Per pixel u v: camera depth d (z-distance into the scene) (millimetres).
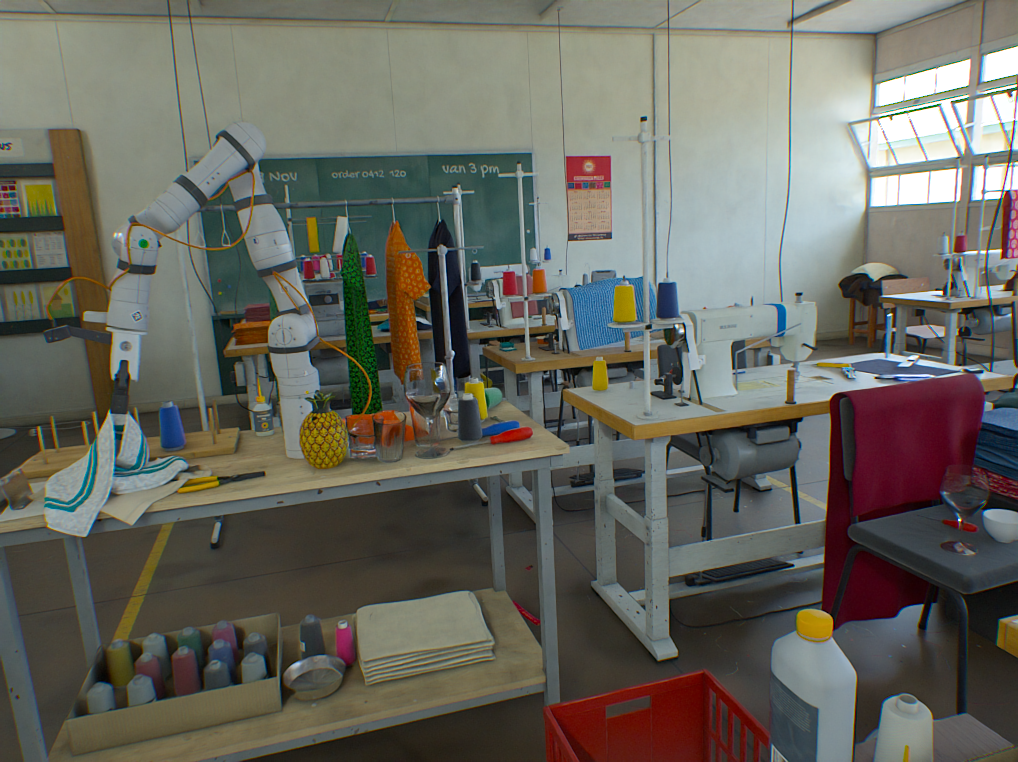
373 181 6152
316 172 6013
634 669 2181
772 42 6959
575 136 6589
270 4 5378
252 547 3209
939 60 6586
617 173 6766
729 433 2182
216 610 2669
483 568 2890
